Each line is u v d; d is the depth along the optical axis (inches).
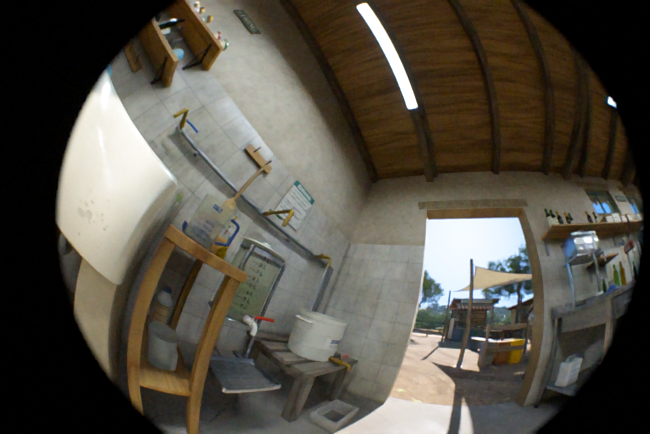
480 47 21.39
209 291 24.42
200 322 20.50
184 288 17.72
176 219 19.89
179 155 19.01
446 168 78.31
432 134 67.99
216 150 26.29
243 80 26.91
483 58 25.08
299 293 47.60
